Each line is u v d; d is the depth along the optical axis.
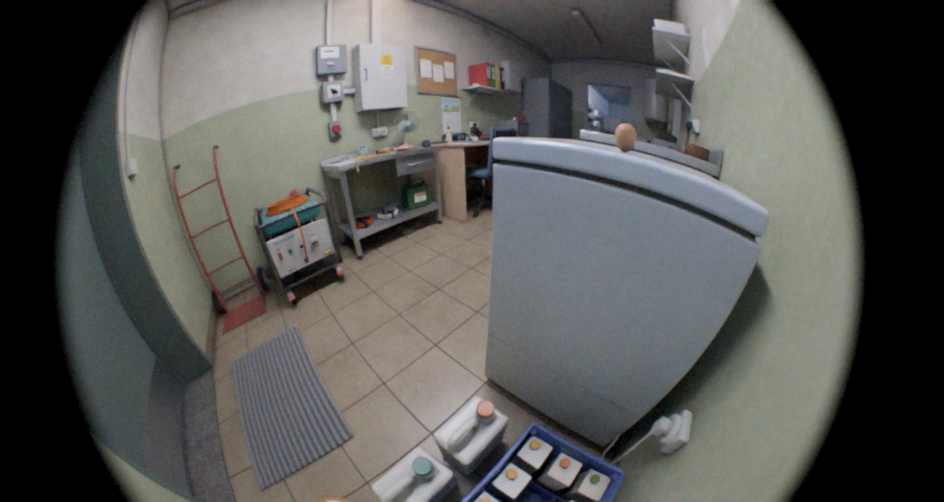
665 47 0.749
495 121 2.972
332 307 1.285
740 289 0.184
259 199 1.334
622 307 0.375
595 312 0.424
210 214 1.041
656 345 0.337
